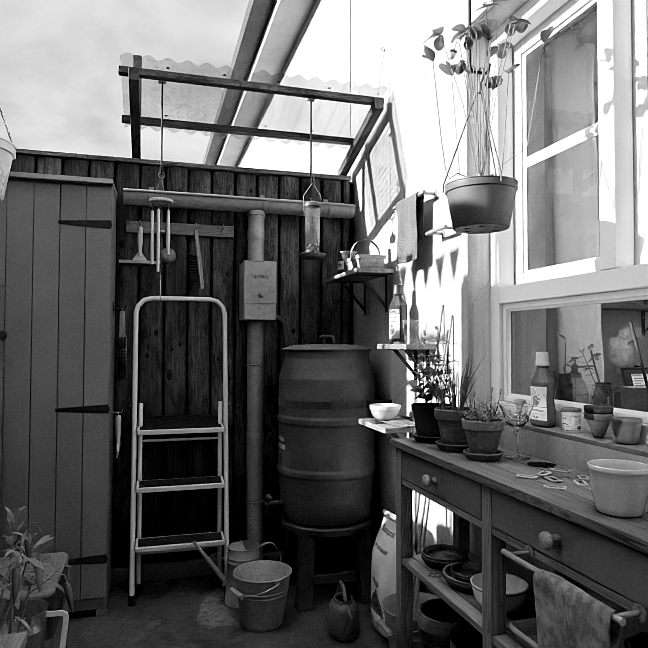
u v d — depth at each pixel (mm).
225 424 2778
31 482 2371
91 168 2813
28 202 2398
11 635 1101
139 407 2692
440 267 2219
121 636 2278
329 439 2506
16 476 2357
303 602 2496
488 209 1449
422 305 2363
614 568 1013
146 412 2842
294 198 3074
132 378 2831
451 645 1643
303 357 2569
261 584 2291
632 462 1116
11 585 1179
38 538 2372
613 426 1393
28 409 2376
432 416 1821
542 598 1093
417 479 1762
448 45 2177
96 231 2465
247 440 2887
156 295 2871
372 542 2863
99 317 2459
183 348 2902
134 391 2691
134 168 2862
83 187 2456
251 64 5109
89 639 2255
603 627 950
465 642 1715
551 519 1173
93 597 2421
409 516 1883
